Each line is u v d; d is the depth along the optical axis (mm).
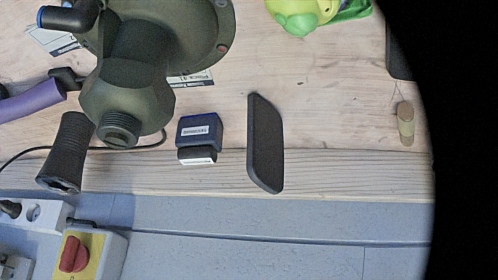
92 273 468
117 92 159
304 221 371
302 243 364
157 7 172
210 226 458
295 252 364
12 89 472
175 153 522
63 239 527
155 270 480
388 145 285
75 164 471
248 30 248
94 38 217
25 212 638
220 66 312
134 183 546
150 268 487
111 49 178
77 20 164
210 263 434
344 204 338
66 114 498
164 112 167
